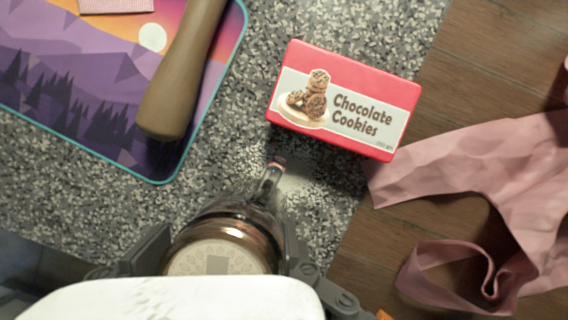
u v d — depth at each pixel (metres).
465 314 0.280
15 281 1.182
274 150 0.258
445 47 0.240
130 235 0.273
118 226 0.271
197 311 0.070
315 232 0.270
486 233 0.266
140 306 0.071
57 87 0.249
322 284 0.108
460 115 0.249
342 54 0.244
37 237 0.274
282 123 0.205
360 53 0.243
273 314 0.070
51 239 0.274
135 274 0.114
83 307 0.071
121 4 0.235
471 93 0.246
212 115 0.253
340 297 0.098
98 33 0.242
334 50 0.243
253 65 0.246
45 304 0.073
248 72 0.247
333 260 0.272
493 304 0.278
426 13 0.238
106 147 0.257
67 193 0.267
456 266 0.272
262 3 0.238
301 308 0.073
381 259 0.272
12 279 1.183
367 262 0.272
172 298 0.075
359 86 0.200
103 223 0.271
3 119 0.256
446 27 0.238
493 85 0.245
